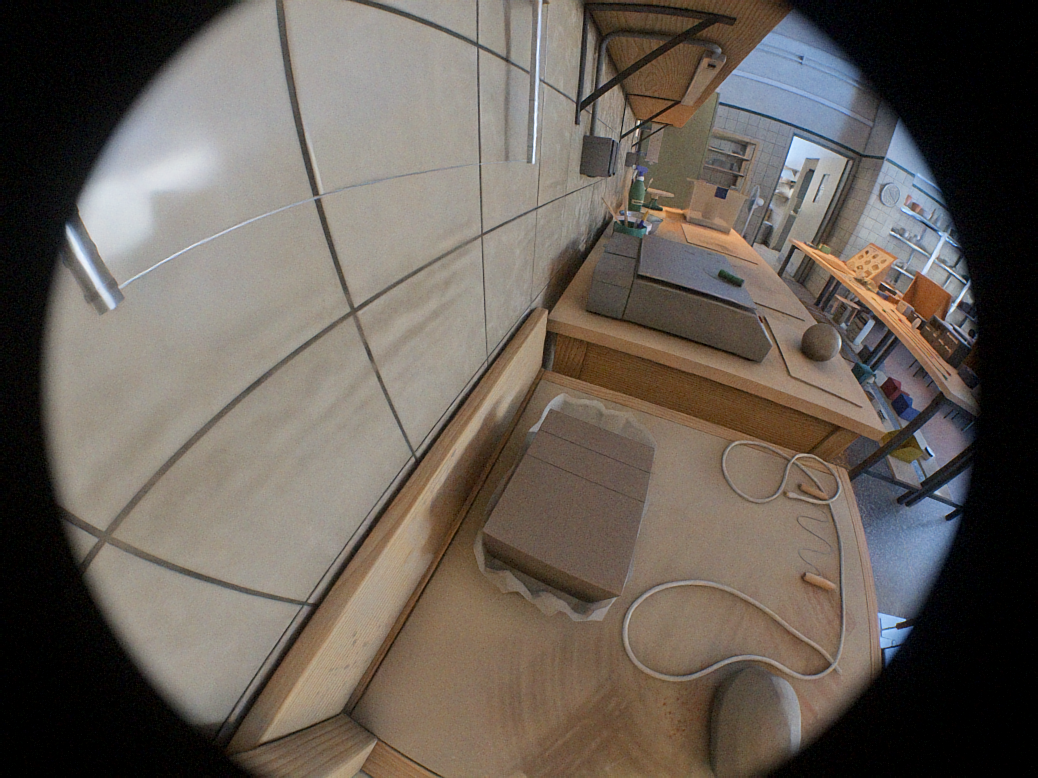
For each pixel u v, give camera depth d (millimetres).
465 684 207
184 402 73
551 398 489
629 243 573
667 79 494
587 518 235
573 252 647
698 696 182
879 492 982
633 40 323
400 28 86
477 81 154
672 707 179
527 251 358
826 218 2656
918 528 759
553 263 499
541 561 210
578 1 214
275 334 104
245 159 66
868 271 1427
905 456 883
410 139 130
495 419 366
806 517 310
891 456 940
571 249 608
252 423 103
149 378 60
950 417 1332
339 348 141
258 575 115
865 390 1268
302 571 147
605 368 542
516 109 209
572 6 208
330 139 92
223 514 94
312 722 131
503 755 158
